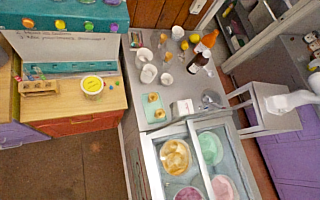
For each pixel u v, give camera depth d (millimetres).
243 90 1479
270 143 2023
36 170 1441
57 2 623
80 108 977
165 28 1286
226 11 2646
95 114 1078
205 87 1201
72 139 1612
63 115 935
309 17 1639
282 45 1763
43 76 790
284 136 1866
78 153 1585
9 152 1428
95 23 680
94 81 910
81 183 1508
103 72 1091
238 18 2863
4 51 862
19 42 826
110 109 1029
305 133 1672
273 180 2041
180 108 950
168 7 1097
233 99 2452
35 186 1401
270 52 1911
